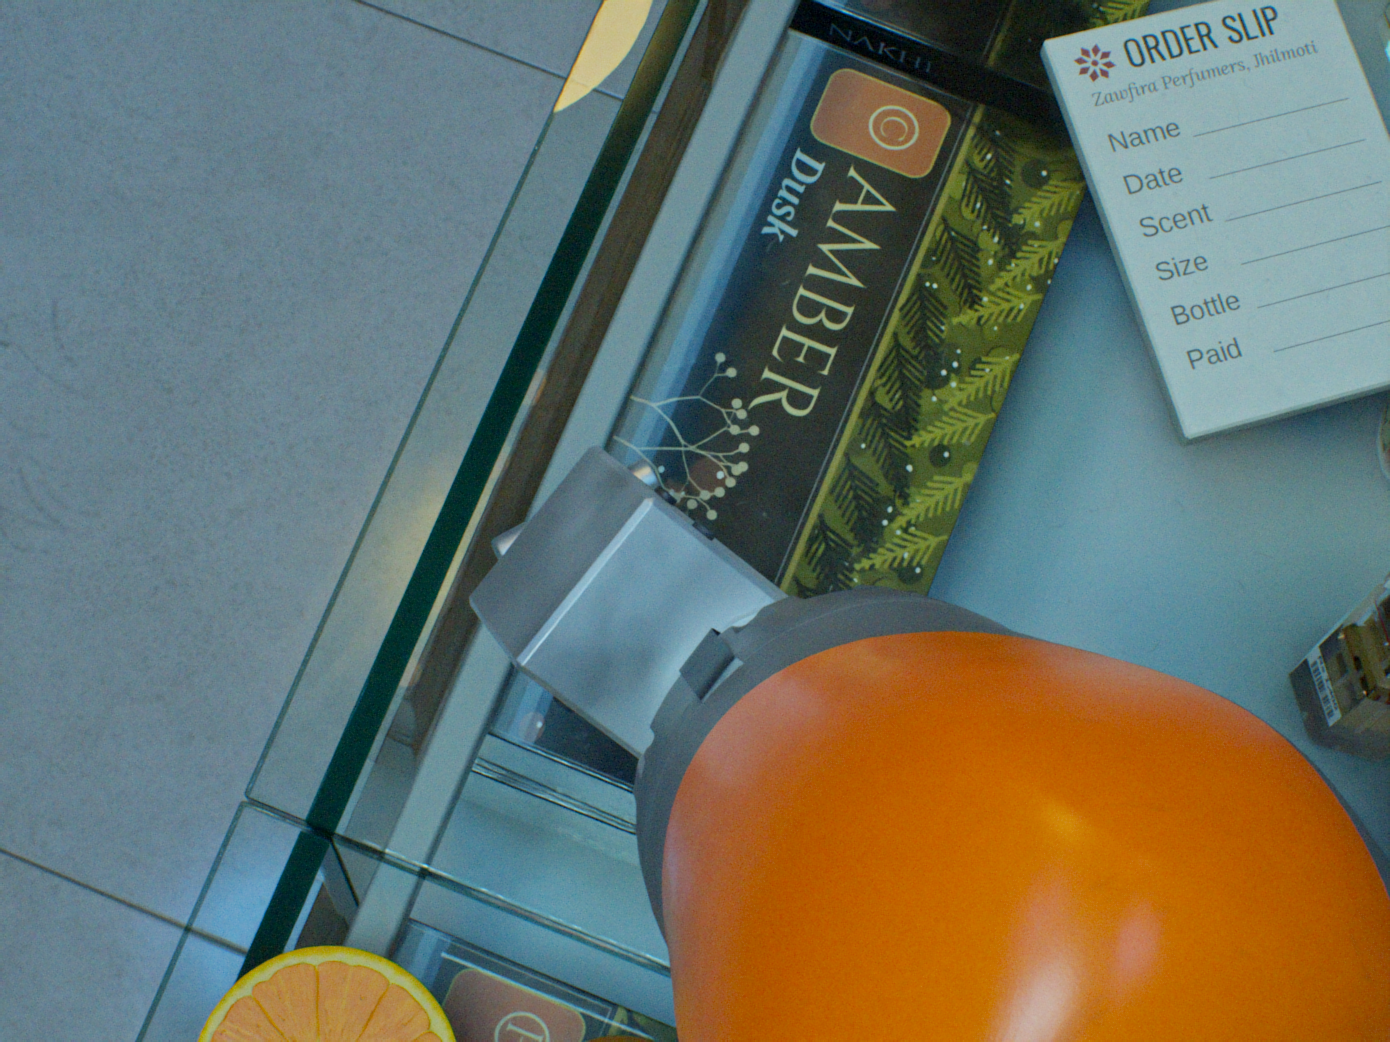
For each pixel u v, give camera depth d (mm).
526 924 1043
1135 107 906
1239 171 902
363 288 1807
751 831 515
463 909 1044
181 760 1712
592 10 1874
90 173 1818
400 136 1839
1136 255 892
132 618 1736
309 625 1742
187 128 1832
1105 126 904
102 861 1691
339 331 1798
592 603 646
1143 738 483
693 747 582
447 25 1864
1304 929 471
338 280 1808
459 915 1043
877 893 469
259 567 1750
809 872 486
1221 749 493
